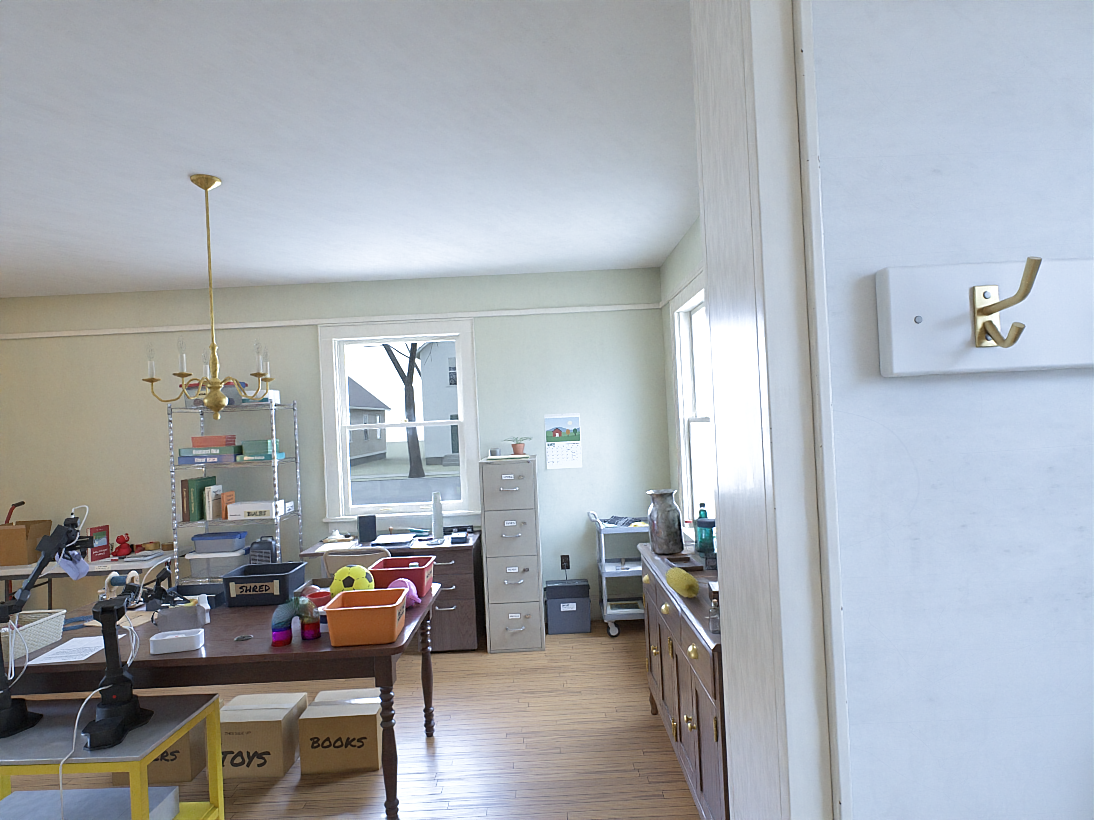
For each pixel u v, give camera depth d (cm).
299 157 271.6
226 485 504.1
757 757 59.5
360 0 173.7
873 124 54.3
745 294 56.6
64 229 349.3
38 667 241.1
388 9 178.0
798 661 51.9
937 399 54.1
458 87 221.1
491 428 505.5
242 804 275.8
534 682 389.0
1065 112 54.4
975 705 54.0
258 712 306.0
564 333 506.3
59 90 211.0
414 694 380.0
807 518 52.0
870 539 54.0
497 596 441.1
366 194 318.5
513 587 441.2
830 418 51.1
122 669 230.3
